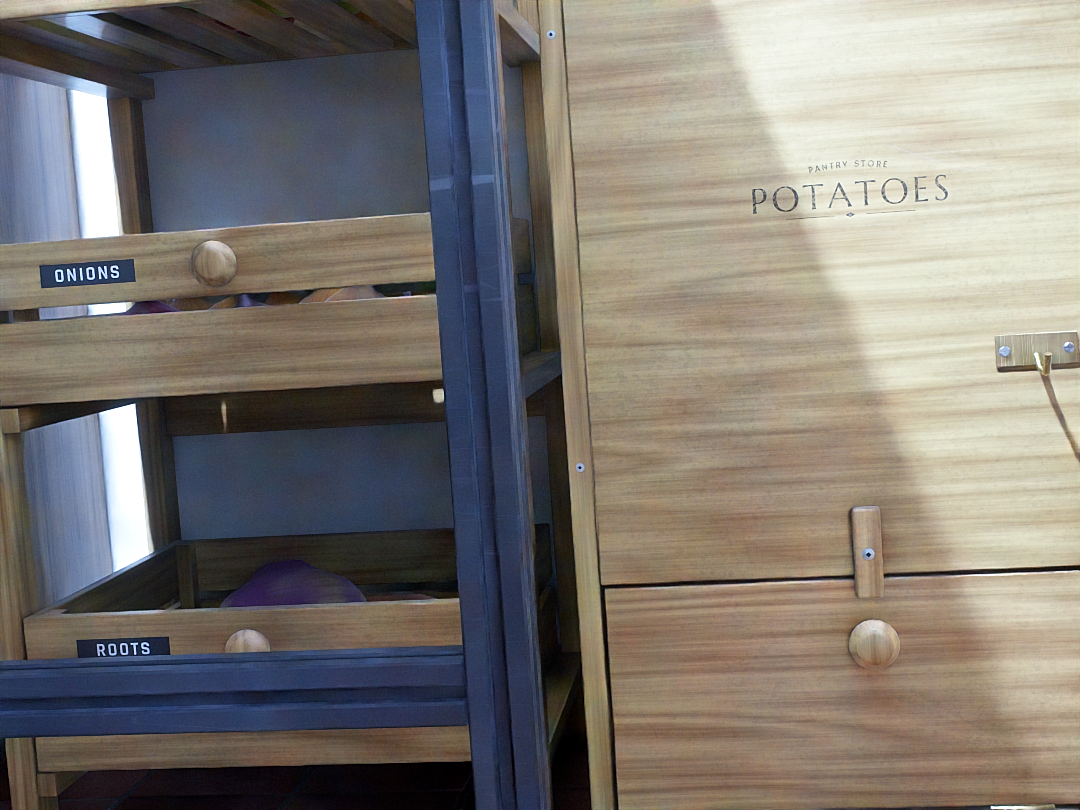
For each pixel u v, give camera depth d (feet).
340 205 4.467
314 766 4.429
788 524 3.175
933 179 3.067
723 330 3.152
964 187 3.061
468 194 2.656
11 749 3.600
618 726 3.269
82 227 4.577
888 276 3.098
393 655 2.809
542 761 2.794
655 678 3.248
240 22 3.666
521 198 4.395
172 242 3.417
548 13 3.135
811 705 3.210
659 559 3.218
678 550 3.211
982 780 3.179
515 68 4.360
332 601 3.790
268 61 4.334
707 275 3.145
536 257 4.288
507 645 2.700
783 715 3.220
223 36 3.853
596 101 3.140
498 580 2.718
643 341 3.176
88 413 3.899
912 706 3.182
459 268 2.647
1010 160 3.044
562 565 4.367
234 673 2.775
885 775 3.204
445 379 2.667
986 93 3.037
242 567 4.473
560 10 3.132
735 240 3.131
